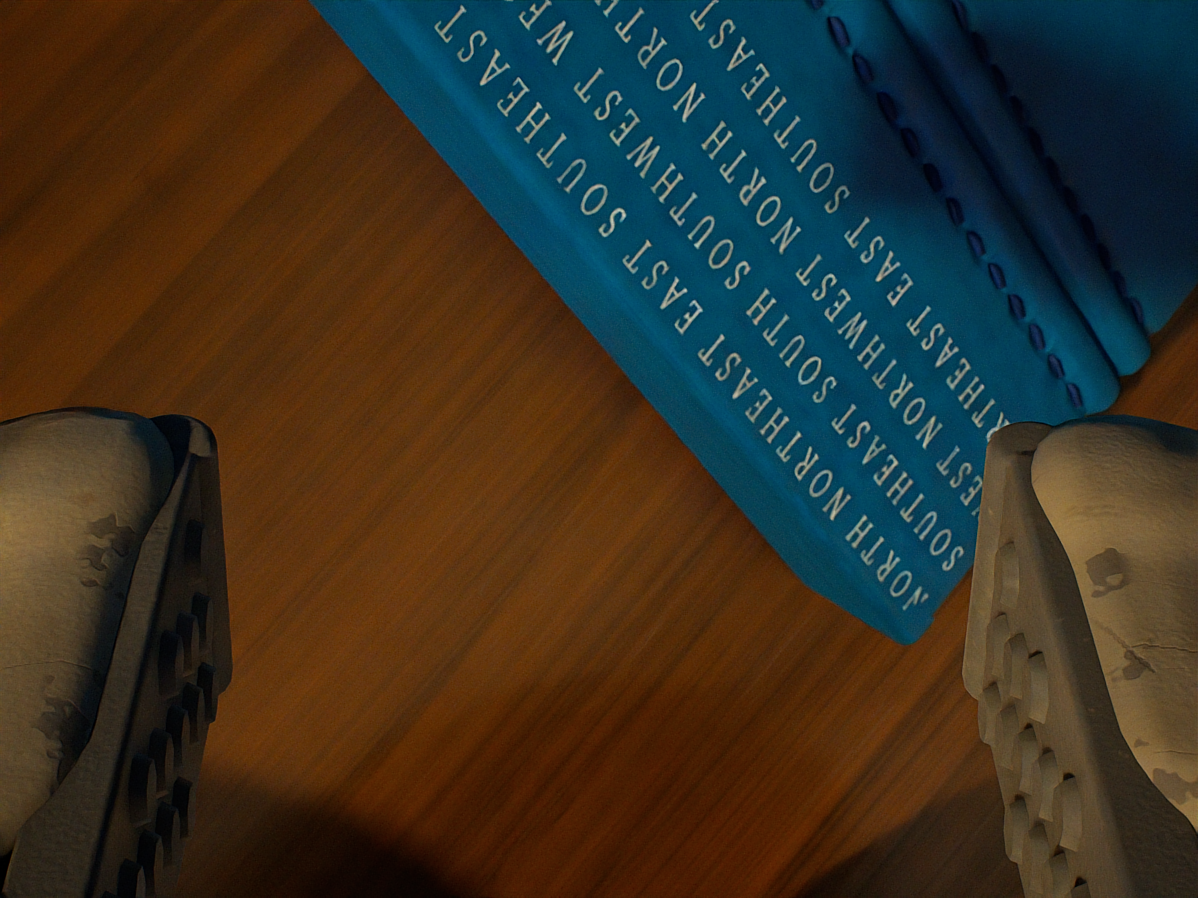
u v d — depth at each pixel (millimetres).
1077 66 285
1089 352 303
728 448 281
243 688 273
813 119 264
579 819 311
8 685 119
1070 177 291
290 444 265
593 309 270
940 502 299
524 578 291
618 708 308
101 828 113
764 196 264
